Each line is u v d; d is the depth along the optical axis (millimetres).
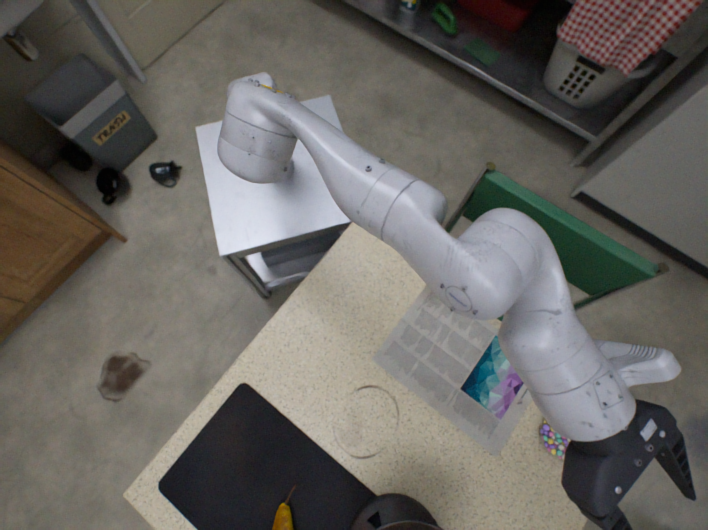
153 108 1825
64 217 1291
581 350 292
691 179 1218
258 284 1326
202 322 1507
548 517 650
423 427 697
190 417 708
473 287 275
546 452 681
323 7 2010
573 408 300
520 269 279
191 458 684
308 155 1088
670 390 1405
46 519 1304
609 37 1132
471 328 751
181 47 1939
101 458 1361
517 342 305
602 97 1456
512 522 649
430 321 756
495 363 730
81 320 1515
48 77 1509
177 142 1764
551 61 1481
